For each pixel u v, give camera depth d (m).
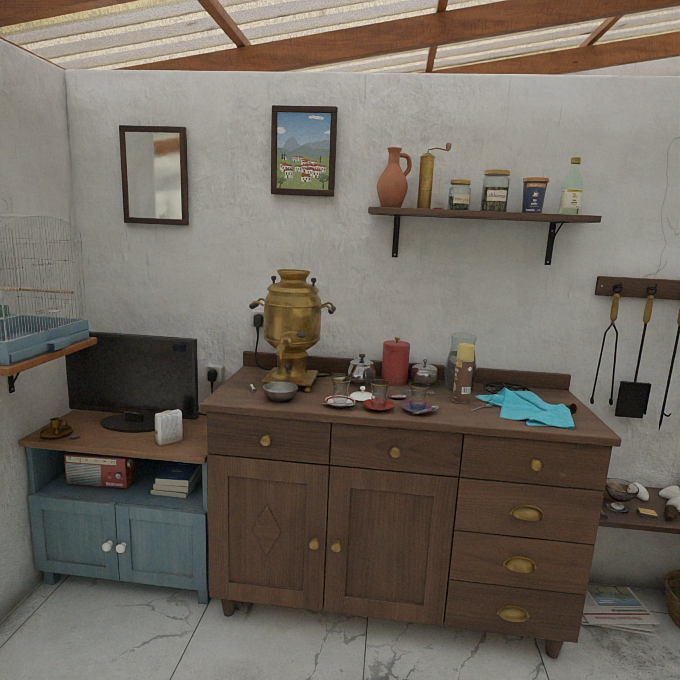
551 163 1.736
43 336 1.451
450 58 3.565
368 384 1.735
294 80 1.777
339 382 1.553
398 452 1.501
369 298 1.912
